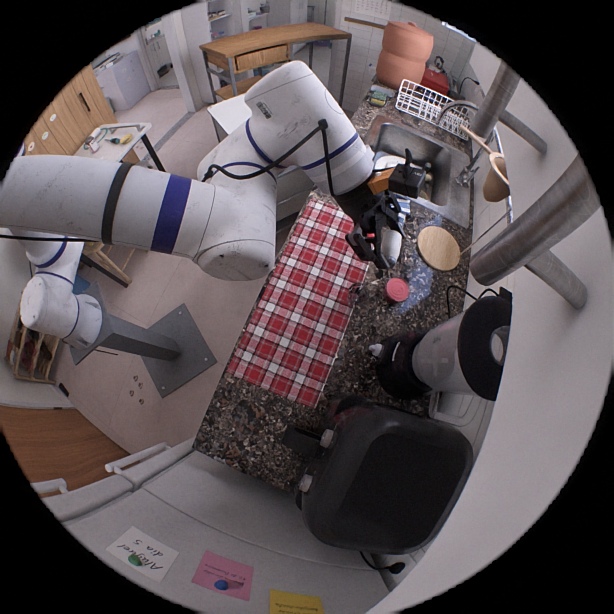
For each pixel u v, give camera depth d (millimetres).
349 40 1255
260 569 299
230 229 287
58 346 1524
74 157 188
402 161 1060
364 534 294
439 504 303
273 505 595
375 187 343
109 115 1221
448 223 794
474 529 54
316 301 713
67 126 914
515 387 77
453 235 782
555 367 58
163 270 1692
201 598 163
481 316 313
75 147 1105
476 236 752
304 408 640
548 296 72
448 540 62
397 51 780
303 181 1318
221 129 1023
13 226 162
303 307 709
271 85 238
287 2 1527
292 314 703
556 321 64
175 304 1628
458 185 845
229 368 663
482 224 723
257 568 300
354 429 357
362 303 714
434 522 293
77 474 784
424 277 738
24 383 1066
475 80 891
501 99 67
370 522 300
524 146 97
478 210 775
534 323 78
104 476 940
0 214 130
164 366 1509
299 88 243
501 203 611
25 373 1182
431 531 288
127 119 2255
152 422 1422
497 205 636
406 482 318
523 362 77
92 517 216
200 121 2139
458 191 836
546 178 77
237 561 304
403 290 681
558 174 66
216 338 1575
